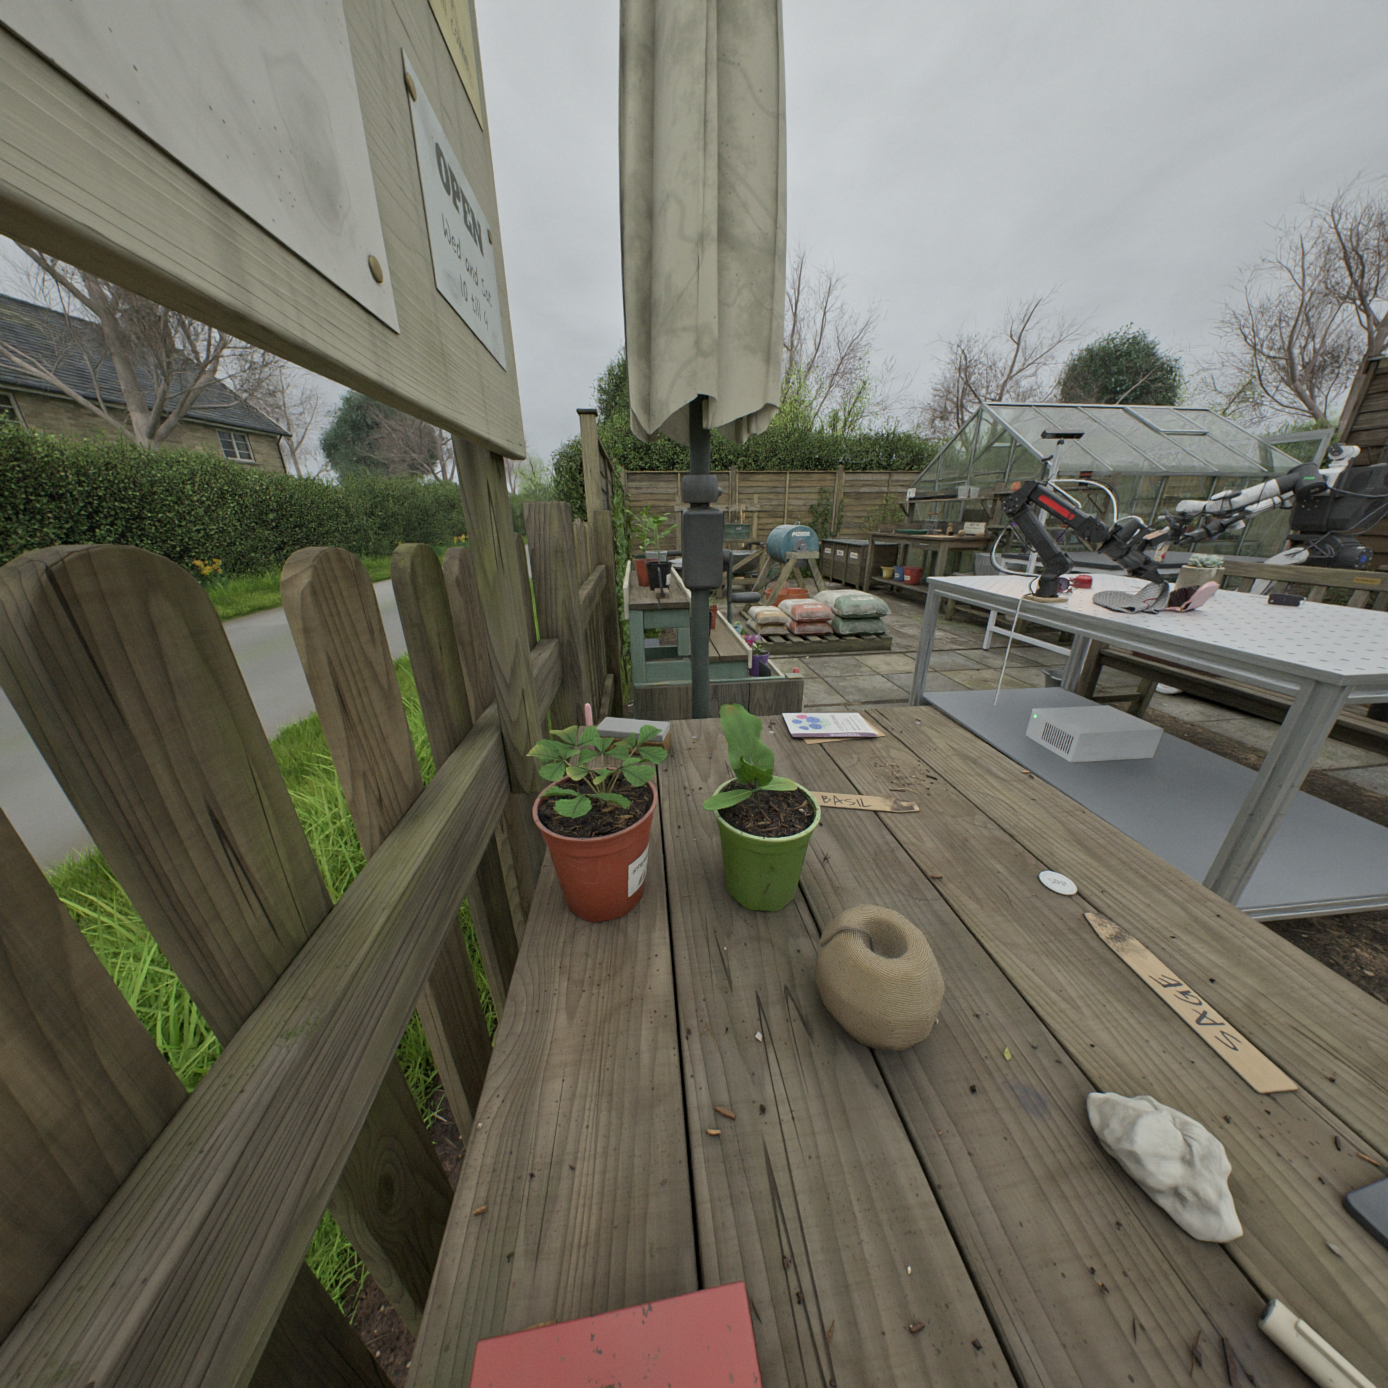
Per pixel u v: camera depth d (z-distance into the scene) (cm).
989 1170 22.1
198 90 11.4
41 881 14.4
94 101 9.2
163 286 11.0
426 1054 96.0
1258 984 30.5
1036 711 179.0
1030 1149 22.8
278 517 830.8
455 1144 82.7
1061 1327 17.6
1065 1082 25.6
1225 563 212.4
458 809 38.4
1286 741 90.3
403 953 28.8
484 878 53.7
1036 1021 28.7
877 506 793.3
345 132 17.7
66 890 134.3
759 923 36.2
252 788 22.7
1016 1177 21.8
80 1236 14.7
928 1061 26.8
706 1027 28.7
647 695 143.0
